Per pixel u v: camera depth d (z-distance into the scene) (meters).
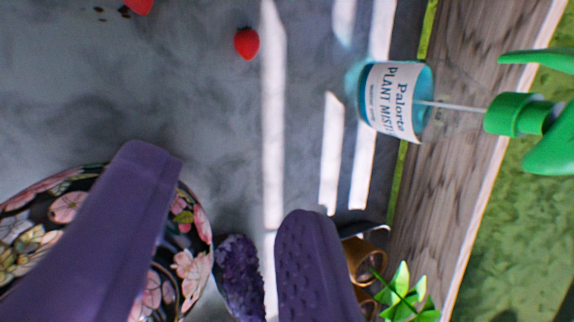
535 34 0.241
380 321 0.486
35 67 0.187
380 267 0.362
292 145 0.297
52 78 0.192
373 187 0.380
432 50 0.326
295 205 0.329
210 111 0.246
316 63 0.276
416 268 0.392
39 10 0.179
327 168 0.331
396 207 0.413
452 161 0.320
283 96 0.272
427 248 0.370
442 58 0.316
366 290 0.440
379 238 0.391
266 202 0.308
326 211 0.355
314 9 0.255
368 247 0.347
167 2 0.205
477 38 0.280
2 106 0.187
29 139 0.198
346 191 0.359
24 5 0.176
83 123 0.208
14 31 0.178
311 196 0.335
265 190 0.302
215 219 0.287
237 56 0.240
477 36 0.280
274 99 0.269
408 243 0.400
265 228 0.321
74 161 0.214
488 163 0.284
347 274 0.057
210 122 0.249
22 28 0.179
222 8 0.222
